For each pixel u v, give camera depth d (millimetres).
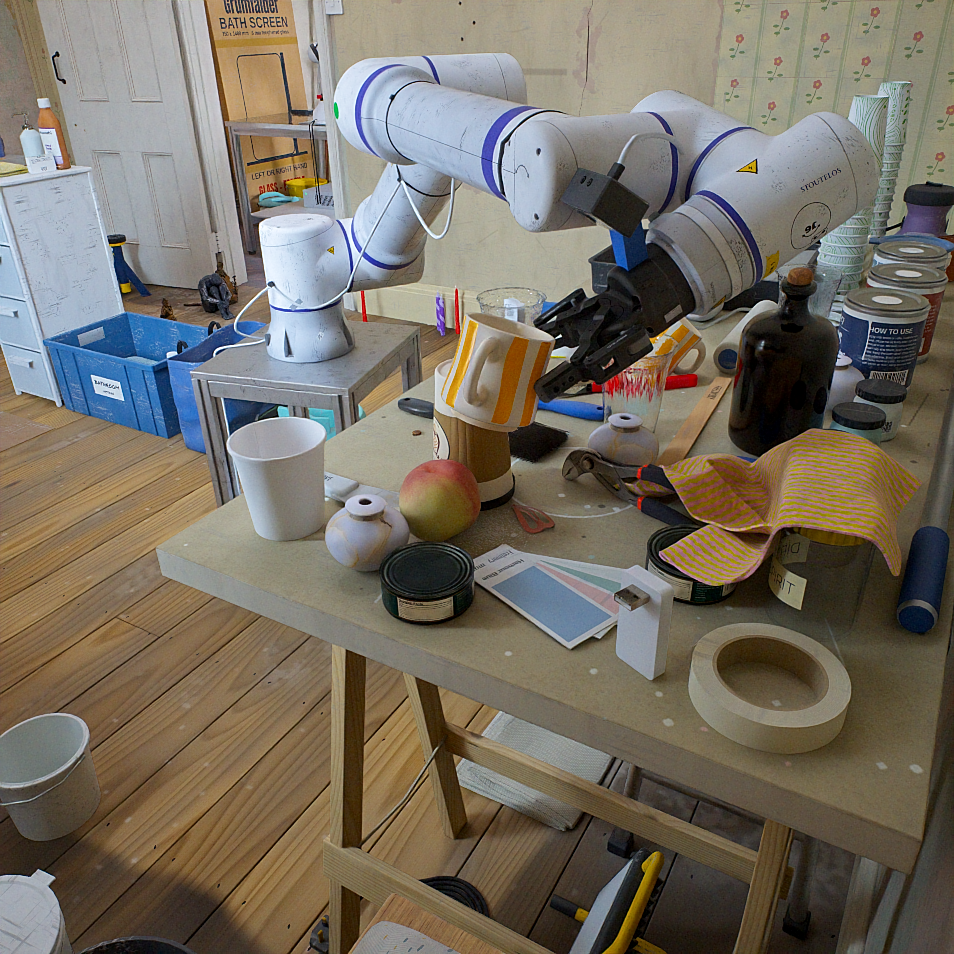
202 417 1833
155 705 1757
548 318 811
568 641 693
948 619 714
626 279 738
